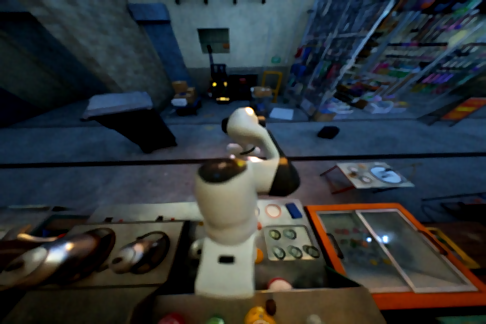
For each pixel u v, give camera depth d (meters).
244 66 3.938
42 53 3.490
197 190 0.133
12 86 3.294
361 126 2.976
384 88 3.580
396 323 0.484
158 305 0.356
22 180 1.856
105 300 0.494
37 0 1.491
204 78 4.233
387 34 3.430
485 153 2.215
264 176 0.203
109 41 2.291
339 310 0.346
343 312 0.344
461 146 2.366
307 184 1.755
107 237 0.593
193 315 0.342
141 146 2.123
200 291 0.120
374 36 3.616
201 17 2.968
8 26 3.004
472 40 4.329
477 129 2.820
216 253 0.147
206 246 0.155
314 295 0.367
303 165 2.032
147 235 0.596
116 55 2.415
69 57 3.597
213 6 2.822
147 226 0.628
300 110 3.737
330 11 2.453
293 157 2.180
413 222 0.714
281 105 4.061
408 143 2.453
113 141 2.601
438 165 2.004
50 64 3.733
